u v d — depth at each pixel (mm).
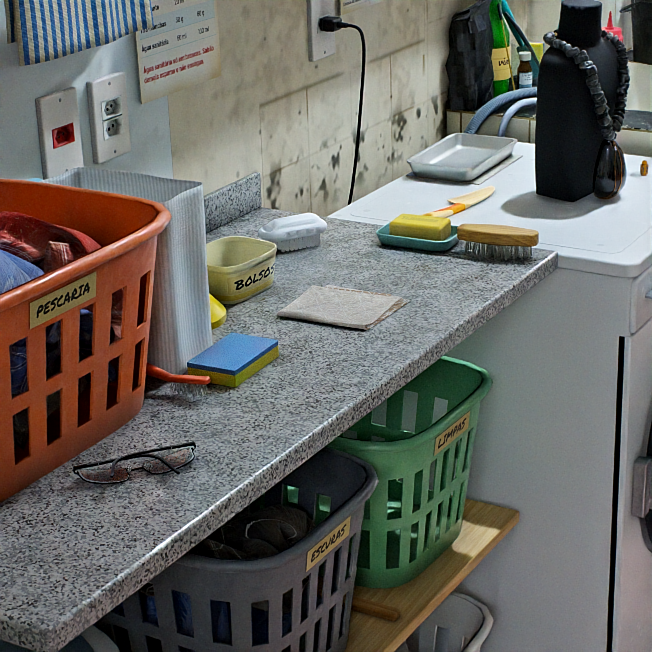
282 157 2702
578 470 2592
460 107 3200
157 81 2349
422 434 2243
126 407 1848
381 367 1992
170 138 2416
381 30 2935
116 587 1524
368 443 2222
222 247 2313
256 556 2071
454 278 2293
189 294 1981
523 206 2710
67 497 1687
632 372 2495
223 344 2019
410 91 3073
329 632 2240
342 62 2828
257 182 2629
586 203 2715
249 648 1996
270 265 2260
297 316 2151
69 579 1526
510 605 2755
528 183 2839
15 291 1587
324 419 1852
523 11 3477
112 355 1788
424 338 2079
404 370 1997
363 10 2864
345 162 2896
